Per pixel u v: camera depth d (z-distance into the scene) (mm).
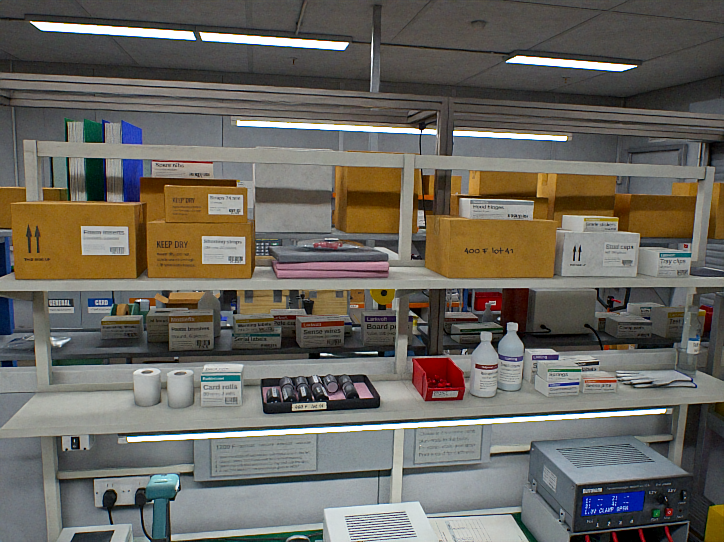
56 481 1581
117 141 1640
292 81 6301
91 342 1813
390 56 5229
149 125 6097
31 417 1365
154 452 1666
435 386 1654
